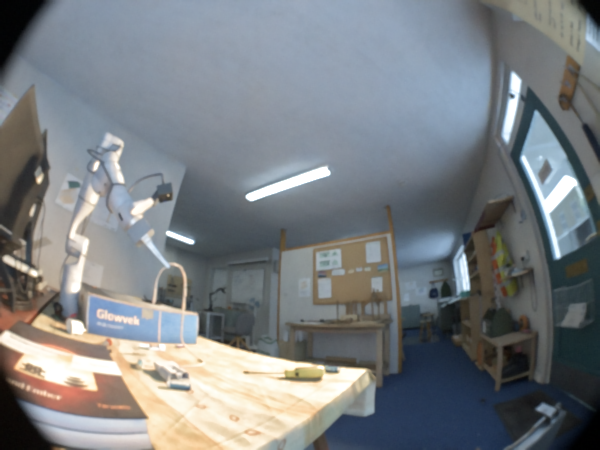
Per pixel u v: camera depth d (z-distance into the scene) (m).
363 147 2.006
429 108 1.476
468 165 2.098
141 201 0.427
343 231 4.116
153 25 0.719
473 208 2.913
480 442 0.428
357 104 1.534
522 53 0.541
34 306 0.213
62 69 0.570
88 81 0.857
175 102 1.388
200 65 1.128
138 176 1.668
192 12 0.735
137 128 1.549
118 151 0.531
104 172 0.382
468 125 1.554
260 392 0.339
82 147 1.088
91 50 0.624
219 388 0.324
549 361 0.626
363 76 1.288
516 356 1.007
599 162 0.254
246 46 1.054
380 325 2.016
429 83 1.252
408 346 3.740
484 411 0.714
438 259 6.777
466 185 2.493
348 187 2.690
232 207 3.201
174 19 0.739
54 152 0.808
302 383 0.414
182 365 0.412
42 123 0.621
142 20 0.645
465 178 2.346
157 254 0.458
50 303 0.358
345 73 1.276
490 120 1.424
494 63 0.900
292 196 2.909
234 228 4.015
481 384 1.140
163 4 0.605
